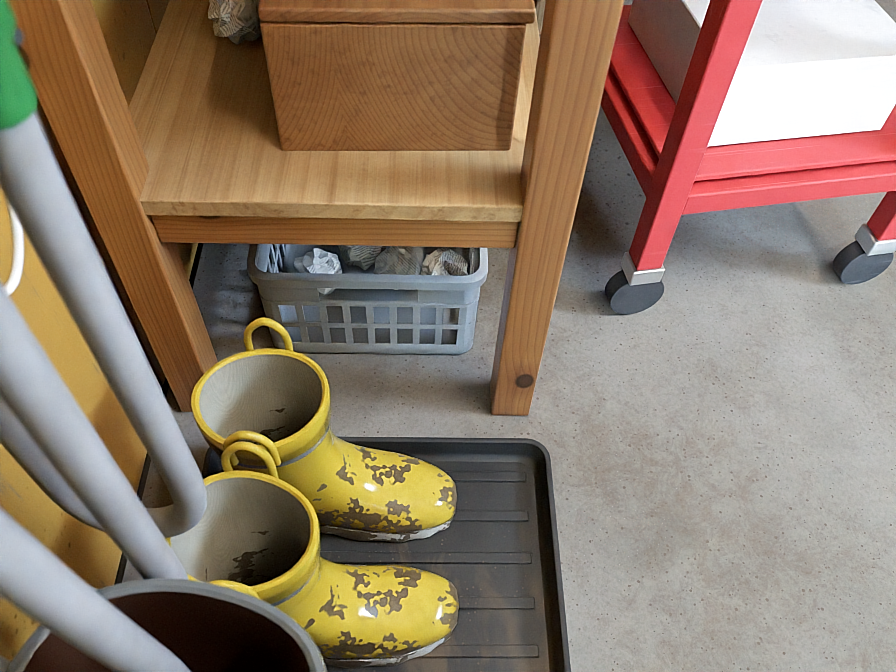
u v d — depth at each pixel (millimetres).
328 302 859
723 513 838
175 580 426
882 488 863
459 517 817
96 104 550
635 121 907
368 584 700
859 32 828
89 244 326
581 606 774
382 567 724
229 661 531
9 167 277
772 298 1023
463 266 979
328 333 907
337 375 927
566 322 987
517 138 692
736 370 952
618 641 754
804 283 1041
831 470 874
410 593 711
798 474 870
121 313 363
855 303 1023
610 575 793
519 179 660
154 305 732
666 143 798
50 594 292
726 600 782
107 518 374
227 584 517
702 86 714
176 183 642
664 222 858
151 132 680
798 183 853
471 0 579
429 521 774
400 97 631
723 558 808
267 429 754
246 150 670
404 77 616
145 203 633
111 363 377
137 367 389
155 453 451
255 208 638
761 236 1091
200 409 643
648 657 746
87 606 318
